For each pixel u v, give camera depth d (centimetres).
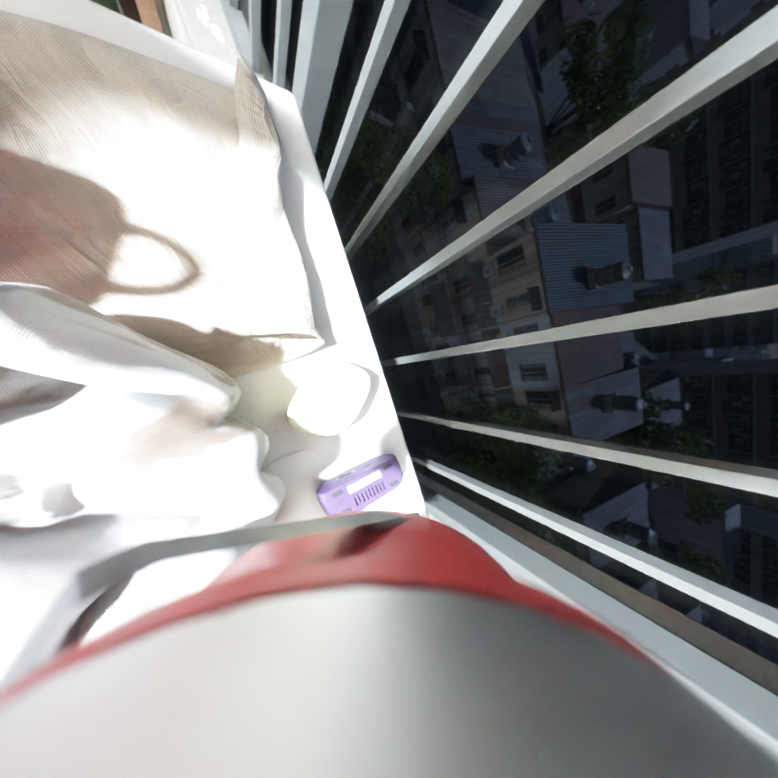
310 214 16.5
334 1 18.9
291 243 14.2
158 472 9.1
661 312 10.3
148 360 8.0
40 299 6.2
